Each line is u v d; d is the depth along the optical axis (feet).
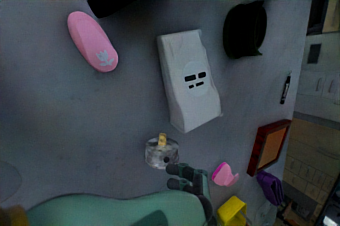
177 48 0.695
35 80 0.538
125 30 0.636
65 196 0.175
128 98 0.739
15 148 0.571
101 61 0.479
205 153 1.232
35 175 0.636
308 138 7.715
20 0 0.460
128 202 0.210
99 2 0.499
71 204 0.166
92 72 0.622
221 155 1.374
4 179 0.584
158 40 0.685
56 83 0.572
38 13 0.488
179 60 0.713
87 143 0.706
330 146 6.986
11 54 0.486
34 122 0.575
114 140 0.773
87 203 0.175
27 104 0.547
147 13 0.659
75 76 0.596
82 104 0.642
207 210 0.267
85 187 0.773
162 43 0.662
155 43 0.721
